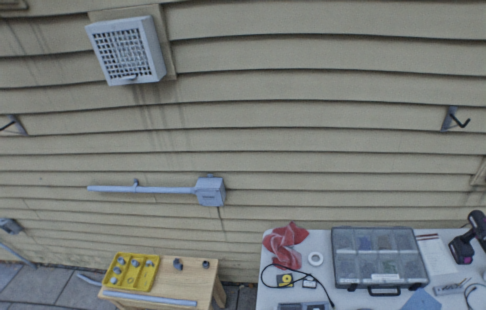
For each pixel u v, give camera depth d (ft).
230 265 5.212
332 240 3.666
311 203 3.747
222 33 2.233
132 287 4.012
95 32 2.008
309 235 3.953
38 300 5.600
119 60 2.329
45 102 2.820
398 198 3.593
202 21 2.181
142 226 4.533
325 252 3.716
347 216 3.908
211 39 2.317
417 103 2.604
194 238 4.586
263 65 2.428
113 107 2.874
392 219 3.886
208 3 2.093
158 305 3.940
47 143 3.283
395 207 3.752
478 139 2.818
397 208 3.760
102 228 4.678
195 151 3.267
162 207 4.079
